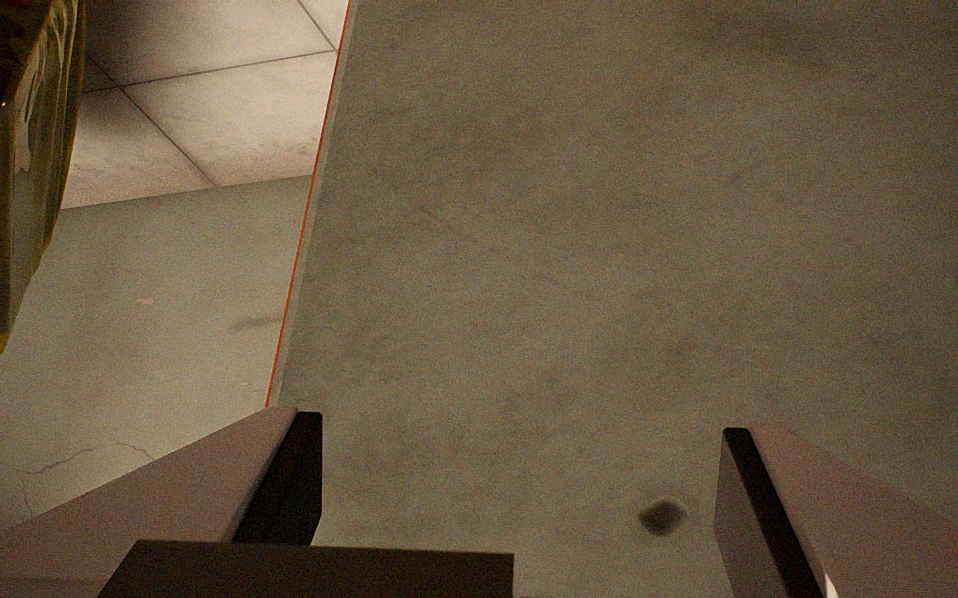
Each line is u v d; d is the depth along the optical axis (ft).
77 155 7.043
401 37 1.381
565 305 1.136
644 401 1.063
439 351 1.151
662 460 1.030
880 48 1.180
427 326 1.170
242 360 6.506
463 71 1.326
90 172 7.173
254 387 6.393
